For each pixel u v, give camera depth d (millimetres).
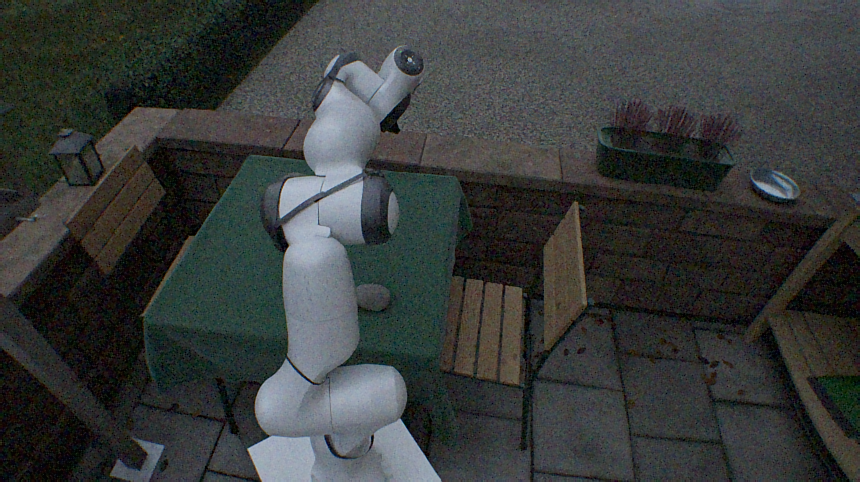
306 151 739
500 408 1945
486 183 1906
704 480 1748
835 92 4341
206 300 1337
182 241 1939
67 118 3445
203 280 1388
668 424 1916
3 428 1416
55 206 1629
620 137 1814
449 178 1775
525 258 2208
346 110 771
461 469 1767
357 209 701
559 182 1852
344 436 836
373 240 727
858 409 1737
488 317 1704
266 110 3572
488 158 1930
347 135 726
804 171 3341
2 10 4822
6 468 1464
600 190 1852
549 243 1609
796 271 1897
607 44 4809
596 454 1822
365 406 773
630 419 1929
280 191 721
